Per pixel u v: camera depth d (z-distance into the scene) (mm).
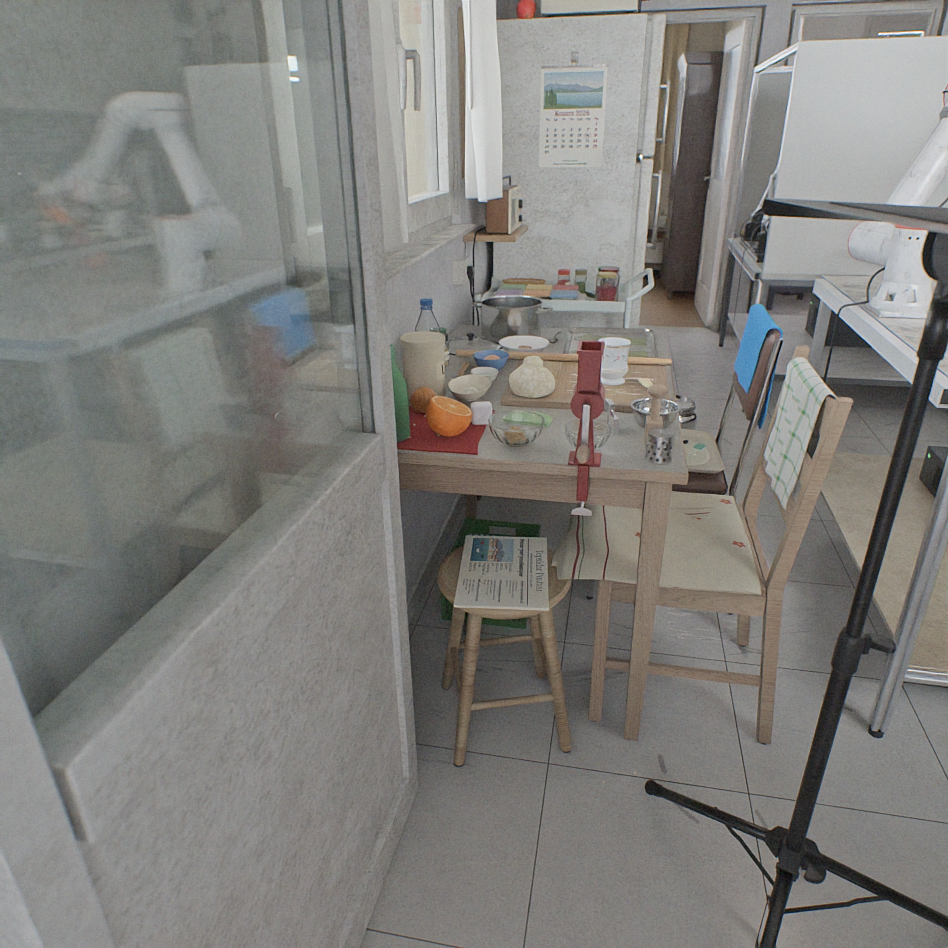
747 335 2066
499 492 1517
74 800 561
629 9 2497
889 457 2663
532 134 2699
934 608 1820
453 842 1489
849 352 3935
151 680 637
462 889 1396
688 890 1388
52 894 542
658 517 1451
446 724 1788
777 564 1504
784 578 1514
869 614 2172
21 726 499
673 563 1613
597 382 1299
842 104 3076
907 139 3080
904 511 2285
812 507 1435
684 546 1680
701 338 5106
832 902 1363
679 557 1636
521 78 2627
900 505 2321
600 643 1679
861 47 2979
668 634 2098
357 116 975
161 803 689
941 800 1567
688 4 4460
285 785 955
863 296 2151
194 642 695
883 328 1813
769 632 1577
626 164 2679
